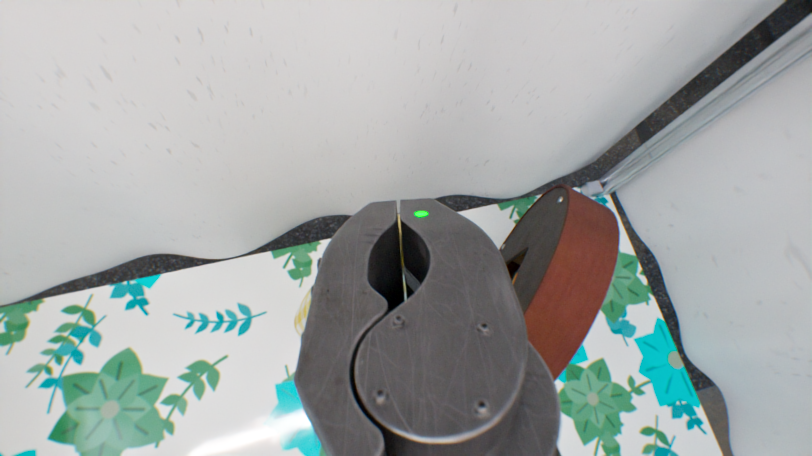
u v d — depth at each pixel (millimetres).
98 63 196
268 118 291
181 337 442
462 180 500
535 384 116
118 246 421
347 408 99
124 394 418
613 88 344
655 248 547
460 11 240
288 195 413
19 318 426
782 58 328
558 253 282
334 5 214
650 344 514
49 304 434
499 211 542
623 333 514
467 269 136
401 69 269
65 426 403
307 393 103
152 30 194
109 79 206
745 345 440
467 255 142
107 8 176
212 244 426
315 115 304
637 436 477
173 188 309
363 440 93
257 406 432
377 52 250
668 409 492
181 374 431
